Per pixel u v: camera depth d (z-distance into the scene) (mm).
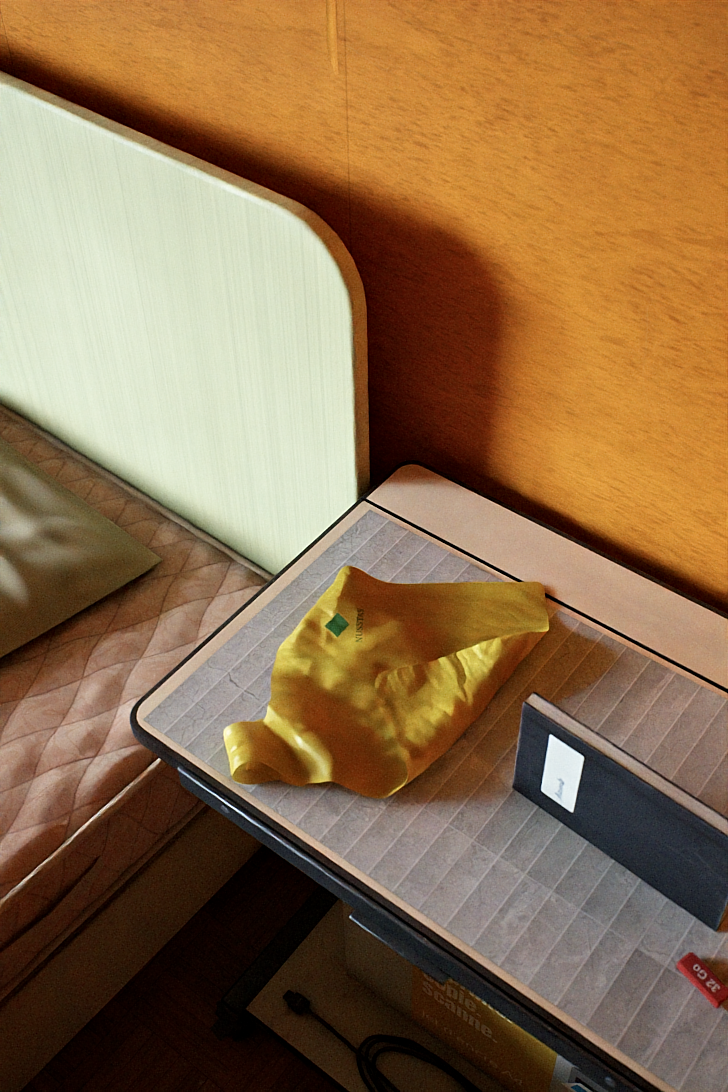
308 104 1256
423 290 1311
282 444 1454
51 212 1492
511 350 1282
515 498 1418
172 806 1522
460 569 1308
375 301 1369
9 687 1517
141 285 1455
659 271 1109
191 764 1146
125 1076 1707
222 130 1360
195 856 1620
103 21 1377
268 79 1271
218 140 1374
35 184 1479
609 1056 955
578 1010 979
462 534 1345
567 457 1325
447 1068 1584
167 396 1566
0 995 1407
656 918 1031
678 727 1164
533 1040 1427
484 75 1102
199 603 1610
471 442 1409
